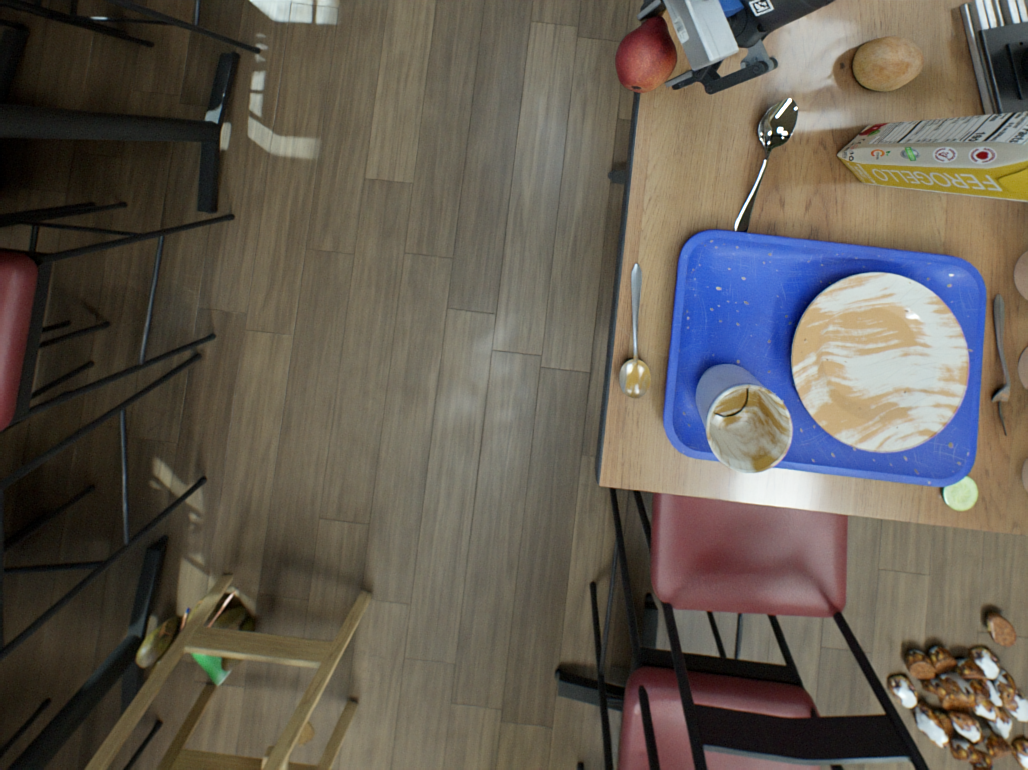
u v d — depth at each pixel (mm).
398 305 1176
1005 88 430
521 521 1148
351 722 1095
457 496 1152
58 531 1150
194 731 1126
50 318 1177
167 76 1207
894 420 422
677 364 425
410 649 1134
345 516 1150
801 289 444
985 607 1135
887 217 450
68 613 1140
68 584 1144
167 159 1196
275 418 1163
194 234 1186
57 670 1134
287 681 1131
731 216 451
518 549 1145
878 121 455
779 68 458
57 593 1143
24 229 1188
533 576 1142
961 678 1084
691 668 724
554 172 1192
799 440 435
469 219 1186
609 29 1210
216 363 1170
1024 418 440
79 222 1189
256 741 1124
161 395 1166
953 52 458
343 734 1063
